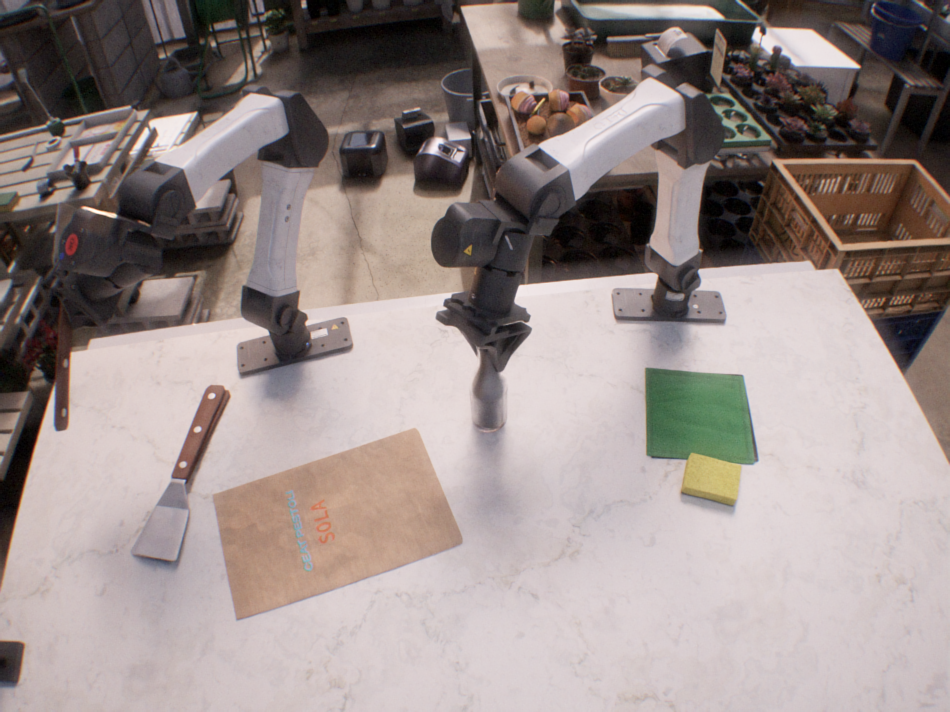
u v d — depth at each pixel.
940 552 0.795
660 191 0.892
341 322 1.099
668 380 1.010
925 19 2.710
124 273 0.682
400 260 2.518
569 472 0.916
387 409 0.995
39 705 0.692
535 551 0.843
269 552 0.847
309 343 1.060
